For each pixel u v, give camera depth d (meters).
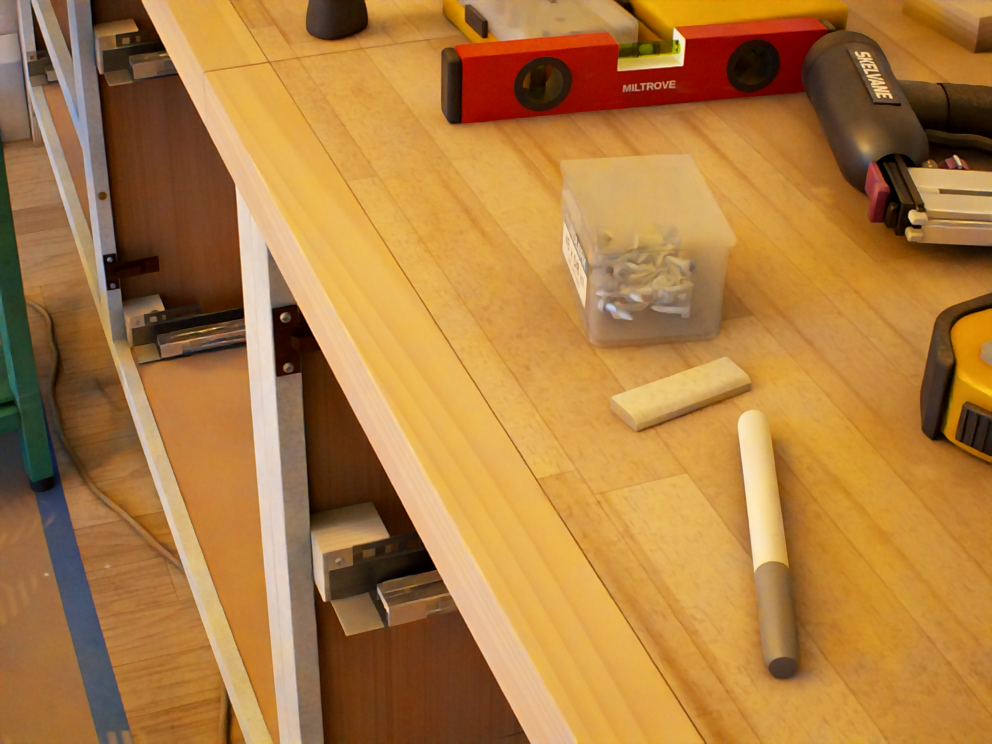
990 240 0.770
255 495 1.816
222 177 2.012
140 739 1.709
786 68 0.921
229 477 1.841
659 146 0.873
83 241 2.259
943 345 0.654
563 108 0.899
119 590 1.900
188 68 0.986
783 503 0.629
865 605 0.582
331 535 1.122
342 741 1.282
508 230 0.796
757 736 0.529
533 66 0.879
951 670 0.554
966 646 0.564
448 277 0.759
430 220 0.802
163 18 1.045
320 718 1.231
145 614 1.868
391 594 1.101
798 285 0.760
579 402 0.681
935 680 0.550
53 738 1.704
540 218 0.806
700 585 0.590
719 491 0.635
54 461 2.095
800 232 0.801
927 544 0.610
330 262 0.768
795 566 0.599
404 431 0.663
